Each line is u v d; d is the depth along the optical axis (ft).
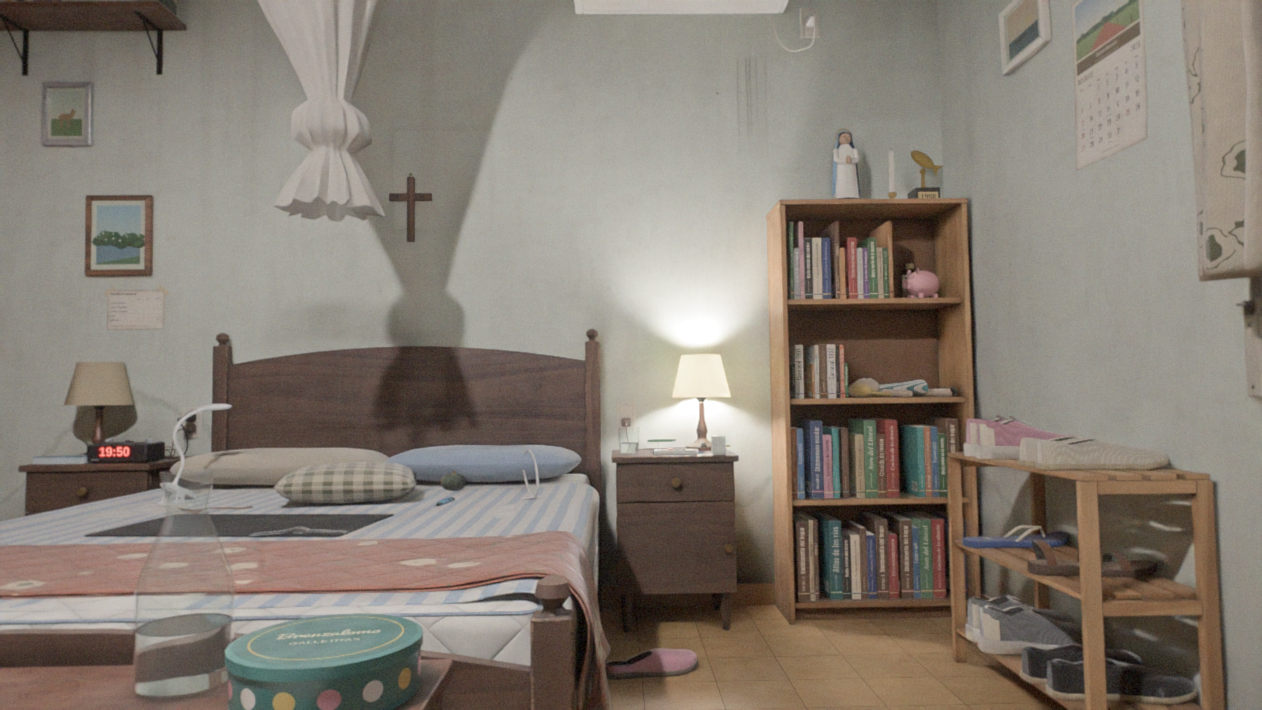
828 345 9.620
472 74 10.264
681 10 10.270
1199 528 5.622
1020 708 6.617
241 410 9.813
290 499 6.962
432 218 10.153
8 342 9.964
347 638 2.917
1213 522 5.624
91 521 6.378
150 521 6.244
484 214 10.169
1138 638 6.553
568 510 6.370
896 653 8.048
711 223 10.220
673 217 10.214
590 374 9.885
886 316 10.126
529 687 3.438
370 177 10.166
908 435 9.692
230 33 10.231
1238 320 5.462
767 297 10.182
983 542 7.365
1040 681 6.230
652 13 10.341
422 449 8.731
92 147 10.117
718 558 8.819
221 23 10.236
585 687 3.994
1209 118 4.622
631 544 8.809
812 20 10.231
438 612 3.616
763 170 10.270
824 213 9.832
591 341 9.920
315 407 9.833
